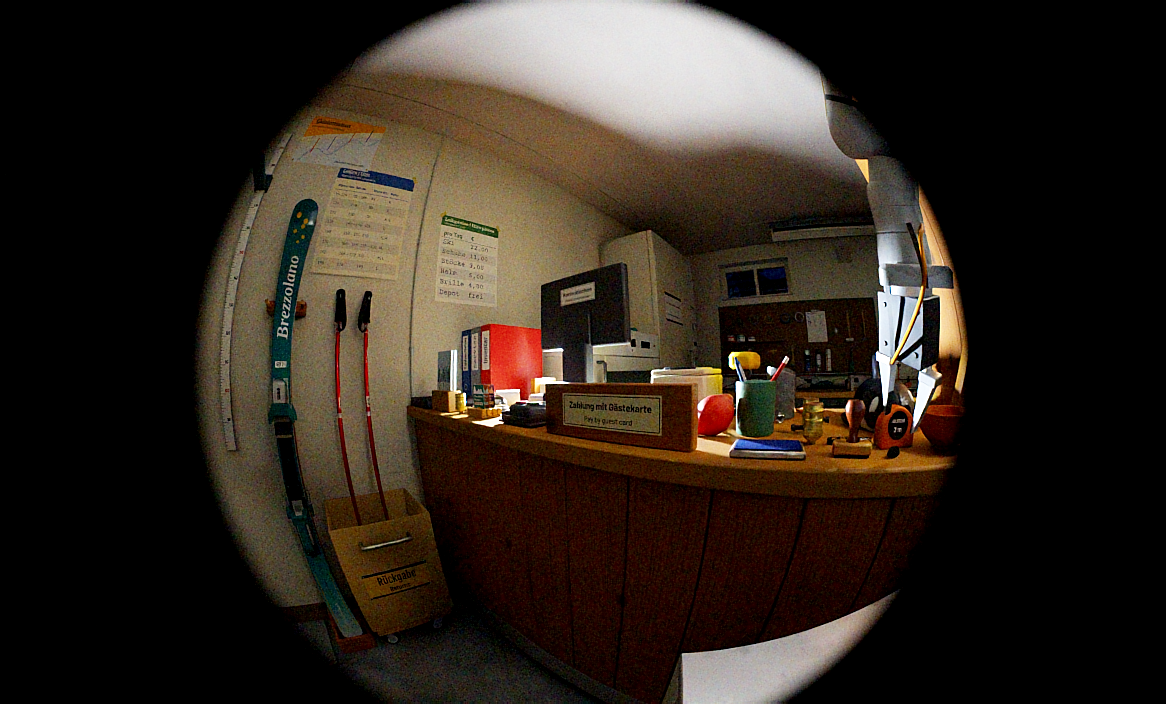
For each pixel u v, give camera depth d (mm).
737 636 317
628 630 463
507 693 548
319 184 706
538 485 621
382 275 1008
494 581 791
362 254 928
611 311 788
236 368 526
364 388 968
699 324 3052
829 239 2009
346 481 871
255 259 550
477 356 1211
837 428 419
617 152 1428
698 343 3067
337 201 794
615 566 491
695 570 388
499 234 1467
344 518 813
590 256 2057
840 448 273
